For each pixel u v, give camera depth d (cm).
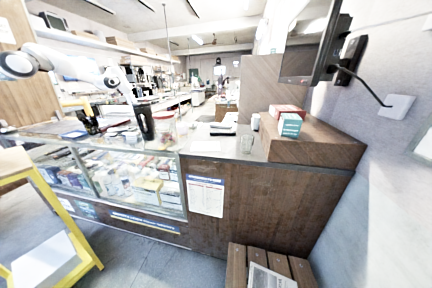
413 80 34.0
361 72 49.1
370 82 45.3
